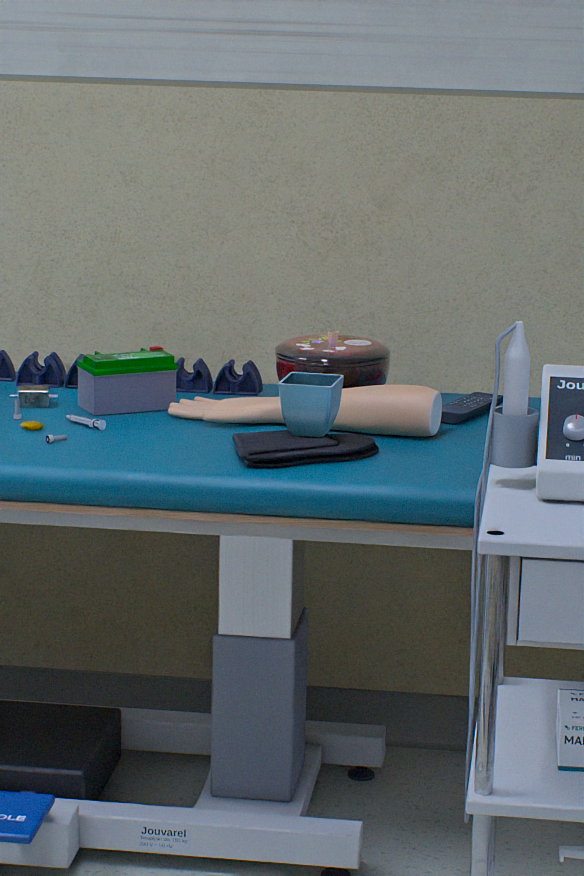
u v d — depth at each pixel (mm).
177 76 3753
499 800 2630
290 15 3701
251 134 3760
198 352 3870
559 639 2569
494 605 2584
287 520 3192
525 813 2624
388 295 3798
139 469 3208
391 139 3730
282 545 3453
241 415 3473
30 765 3534
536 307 3769
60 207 3838
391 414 3409
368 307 3809
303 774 3673
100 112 3786
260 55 3725
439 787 3804
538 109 3684
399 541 3239
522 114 3690
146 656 4029
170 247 3830
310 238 3792
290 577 3465
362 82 3713
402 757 3935
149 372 3555
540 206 3724
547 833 3624
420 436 3427
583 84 3664
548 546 2537
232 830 3415
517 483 2797
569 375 2808
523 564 2552
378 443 3396
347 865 3404
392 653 3963
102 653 4039
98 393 3526
